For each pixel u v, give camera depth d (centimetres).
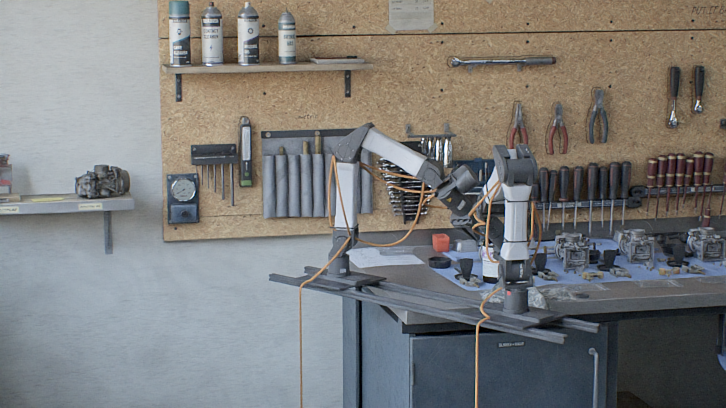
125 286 469.7
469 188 413.1
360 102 473.4
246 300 479.3
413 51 474.6
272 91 466.5
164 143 461.5
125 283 469.6
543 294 414.7
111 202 444.1
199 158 461.6
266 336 482.8
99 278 467.5
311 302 484.3
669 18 492.4
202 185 466.4
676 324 515.2
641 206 501.1
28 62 451.8
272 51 464.4
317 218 476.5
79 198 451.0
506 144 486.6
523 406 415.0
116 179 451.7
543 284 429.9
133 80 459.8
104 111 459.4
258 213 471.9
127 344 472.9
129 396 475.8
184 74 459.4
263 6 461.5
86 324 468.9
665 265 455.5
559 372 415.8
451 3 474.8
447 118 480.8
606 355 418.2
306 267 445.7
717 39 497.4
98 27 454.8
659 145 499.0
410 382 407.3
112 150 461.9
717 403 523.9
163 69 452.6
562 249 453.8
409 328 406.0
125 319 471.5
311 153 472.2
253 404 485.6
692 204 505.2
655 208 502.4
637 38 491.0
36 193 458.8
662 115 497.5
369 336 455.0
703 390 521.8
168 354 476.5
